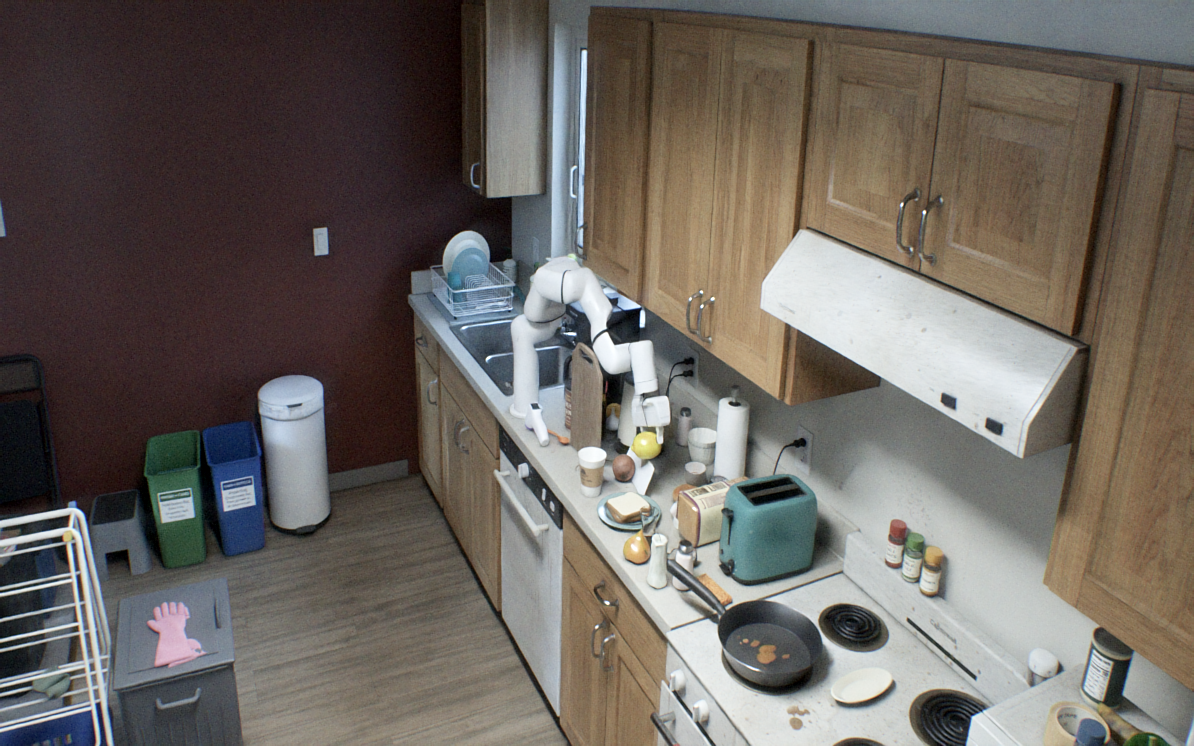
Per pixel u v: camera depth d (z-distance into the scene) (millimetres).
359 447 4721
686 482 2831
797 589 2366
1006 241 1516
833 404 2498
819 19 2370
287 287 4312
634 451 2761
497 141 4089
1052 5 1716
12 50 3496
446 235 4616
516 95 4068
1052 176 1417
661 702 2245
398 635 3690
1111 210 1340
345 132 4233
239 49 3909
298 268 4311
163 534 3946
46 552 3682
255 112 4017
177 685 2539
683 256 2537
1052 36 1726
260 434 4451
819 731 1900
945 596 2167
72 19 3567
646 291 2761
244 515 4098
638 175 2728
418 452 4889
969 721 1909
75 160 3722
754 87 2141
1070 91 1362
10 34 3476
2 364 3791
